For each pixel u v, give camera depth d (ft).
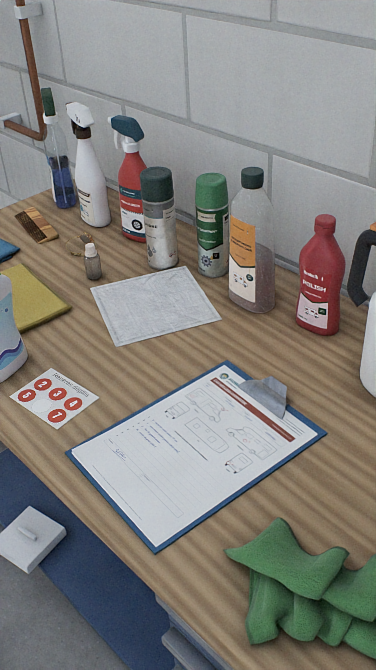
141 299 4.230
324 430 3.244
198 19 4.089
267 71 3.880
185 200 5.016
